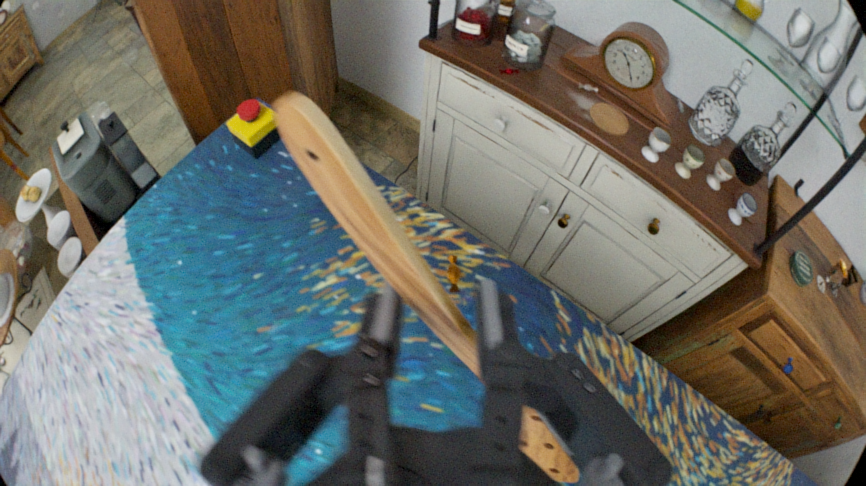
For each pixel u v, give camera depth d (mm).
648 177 732
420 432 102
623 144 754
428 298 148
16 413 349
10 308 565
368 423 97
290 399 109
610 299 1130
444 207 1413
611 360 498
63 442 359
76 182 718
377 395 106
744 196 656
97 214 846
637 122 795
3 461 278
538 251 1215
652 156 733
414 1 1243
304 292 524
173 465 389
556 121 824
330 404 127
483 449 90
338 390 125
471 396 471
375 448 90
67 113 1870
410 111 1736
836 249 658
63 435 365
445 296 149
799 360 600
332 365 128
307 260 547
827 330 540
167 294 504
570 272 1178
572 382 112
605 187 851
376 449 90
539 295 541
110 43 2283
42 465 321
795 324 558
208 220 568
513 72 822
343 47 1683
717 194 716
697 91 829
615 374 489
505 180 1085
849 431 487
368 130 1788
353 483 79
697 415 455
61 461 340
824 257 639
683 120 824
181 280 517
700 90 820
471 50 867
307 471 412
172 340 473
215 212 575
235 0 768
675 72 841
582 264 1112
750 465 404
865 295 546
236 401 445
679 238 786
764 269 662
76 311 470
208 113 1094
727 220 684
